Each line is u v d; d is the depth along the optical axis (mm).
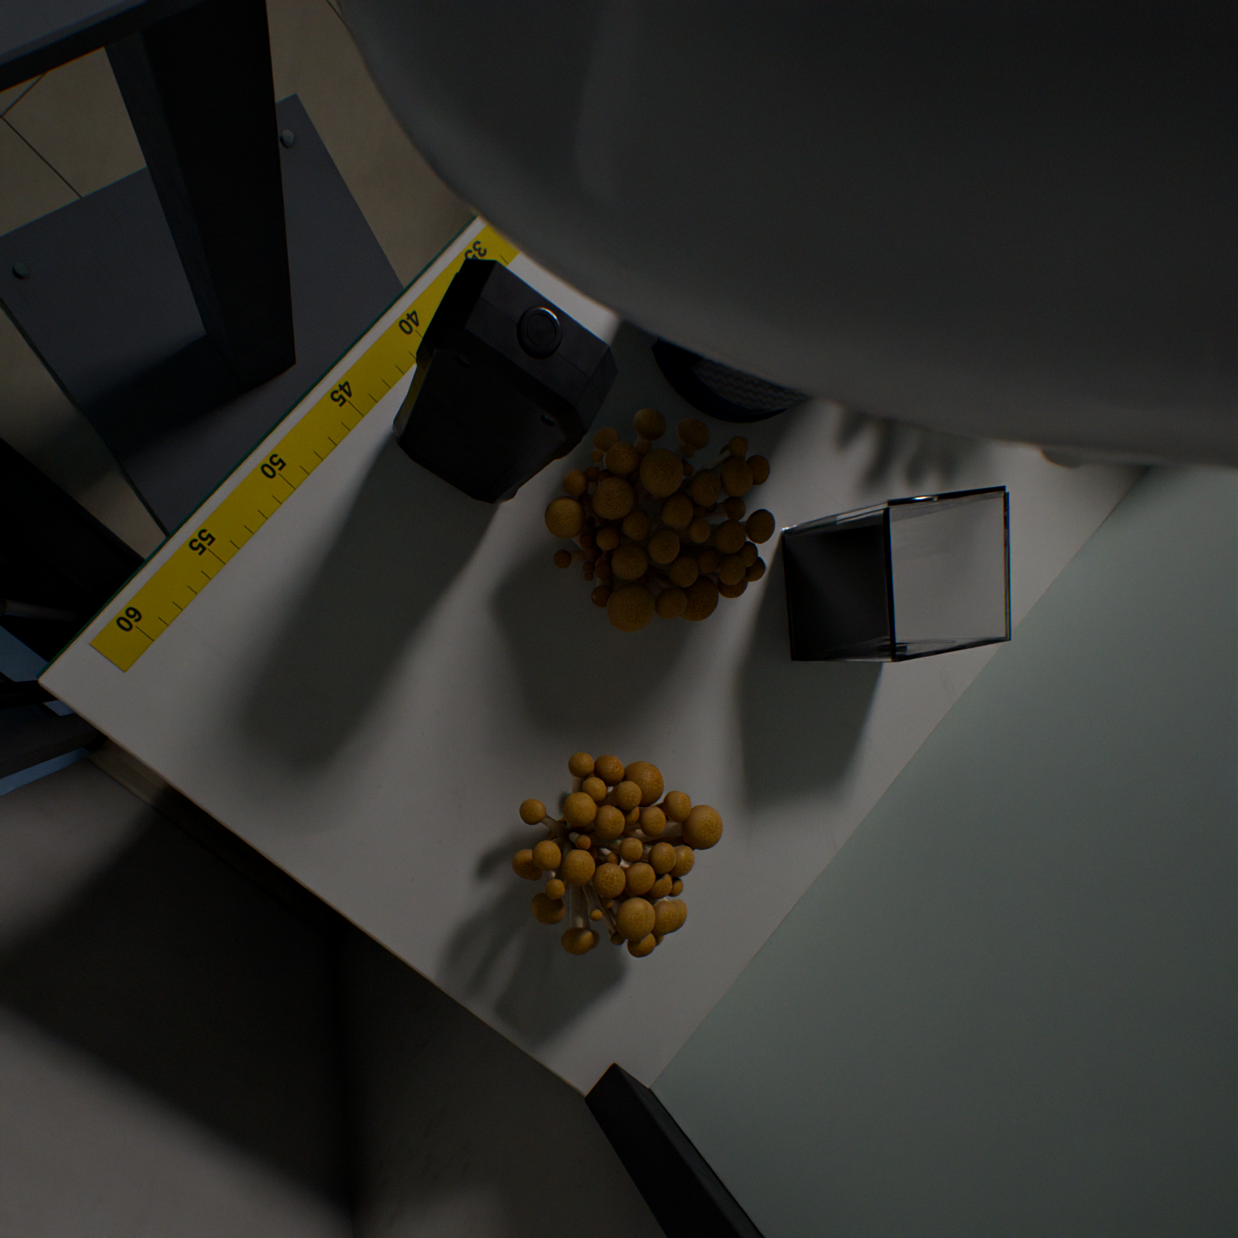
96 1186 426
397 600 338
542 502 350
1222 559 367
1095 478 443
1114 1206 233
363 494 327
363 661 337
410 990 795
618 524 337
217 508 311
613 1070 397
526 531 350
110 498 1041
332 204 1057
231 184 625
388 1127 630
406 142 1086
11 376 990
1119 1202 233
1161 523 413
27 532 993
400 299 321
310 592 327
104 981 600
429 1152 559
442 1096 600
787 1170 317
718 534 314
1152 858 293
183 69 496
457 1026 662
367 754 343
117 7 254
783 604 395
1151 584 388
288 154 1034
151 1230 429
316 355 1078
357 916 352
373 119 1070
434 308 325
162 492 1047
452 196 1113
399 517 333
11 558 952
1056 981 288
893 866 387
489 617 351
